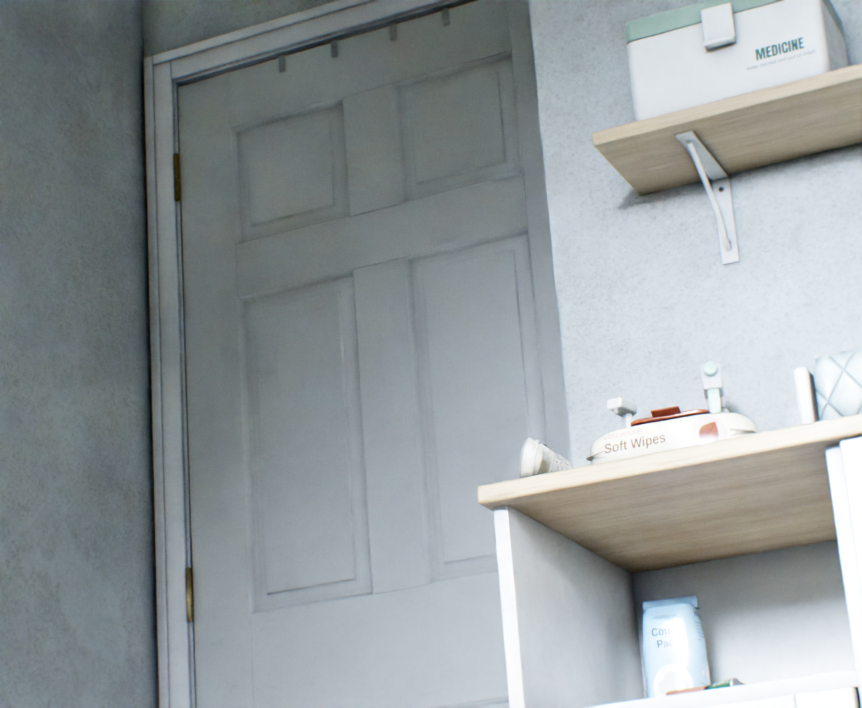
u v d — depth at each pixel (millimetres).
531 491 2272
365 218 3557
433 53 3592
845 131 2707
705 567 2648
